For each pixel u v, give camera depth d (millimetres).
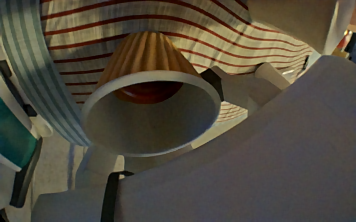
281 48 161
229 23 105
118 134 59
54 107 79
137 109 83
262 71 153
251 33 122
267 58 161
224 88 70
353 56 1407
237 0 93
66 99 82
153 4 73
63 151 194
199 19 93
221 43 116
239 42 123
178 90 93
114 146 52
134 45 53
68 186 137
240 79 63
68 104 86
